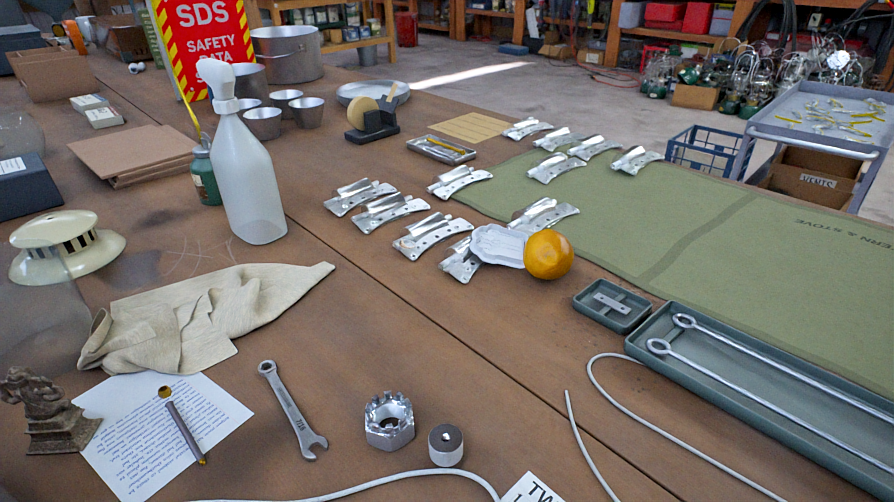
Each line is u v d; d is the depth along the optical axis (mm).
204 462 457
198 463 460
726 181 951
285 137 1204
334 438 481
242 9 1494
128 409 514
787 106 2284
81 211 763
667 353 543
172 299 667
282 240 796
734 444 467
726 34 4553
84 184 992
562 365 556
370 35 5481
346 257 751
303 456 461
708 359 552
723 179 959
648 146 3403
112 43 1981
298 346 589
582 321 618
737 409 480
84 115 1380
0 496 390
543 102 4322
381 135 1176
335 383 540
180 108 1425
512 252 732
